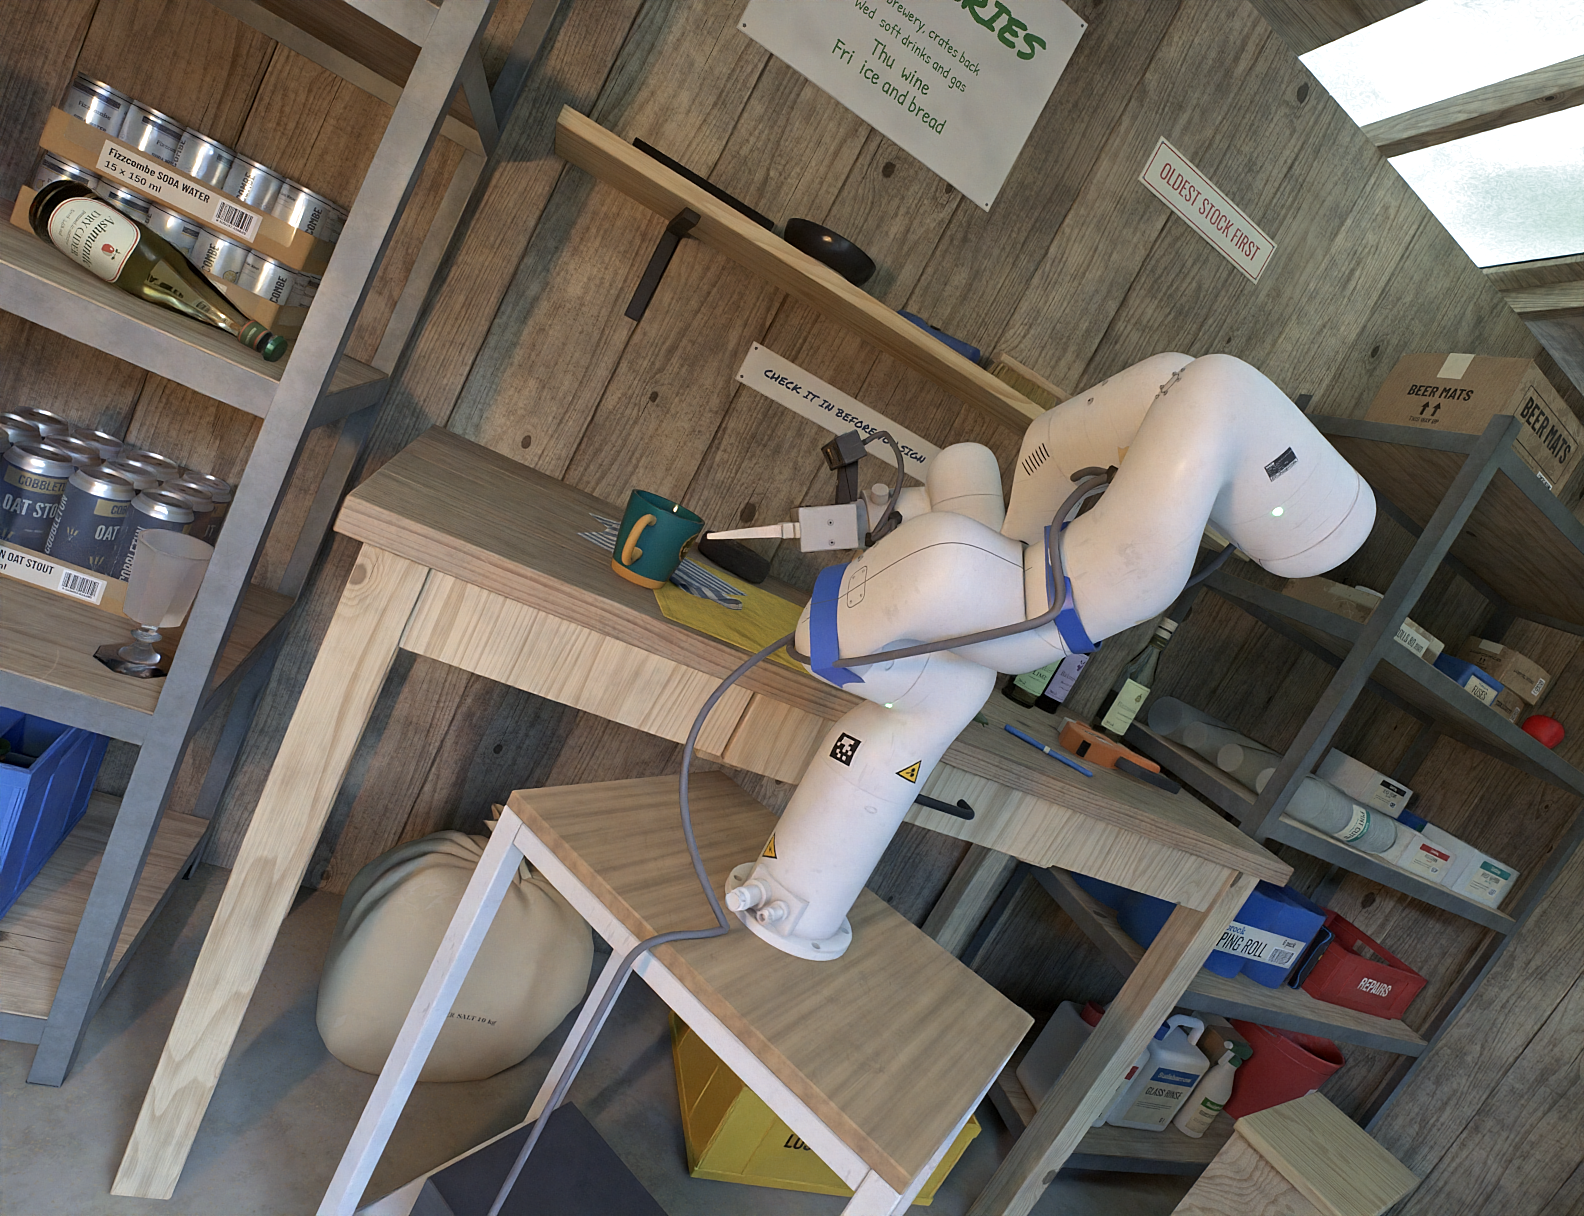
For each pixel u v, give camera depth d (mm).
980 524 572
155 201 856
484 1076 1201
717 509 1411
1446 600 2111
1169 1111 1767
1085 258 1476
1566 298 1792
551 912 1157
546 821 688
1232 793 1501
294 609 1207
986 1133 1676
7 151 963
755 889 682
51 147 808
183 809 1285
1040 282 1463
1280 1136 1293
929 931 1807
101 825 1162
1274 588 1890
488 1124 1151
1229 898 1268
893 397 1446
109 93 815
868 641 590
